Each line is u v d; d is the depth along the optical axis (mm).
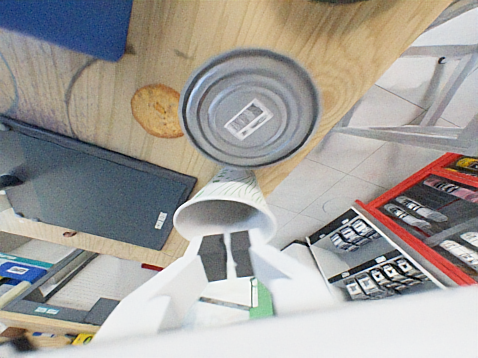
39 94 167
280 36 128
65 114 178
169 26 129
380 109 861
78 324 858
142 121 170
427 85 785
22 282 1013
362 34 124
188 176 209
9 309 831
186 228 129
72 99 168
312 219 1404
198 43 134
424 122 780
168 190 218
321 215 1367
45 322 824
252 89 89
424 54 624
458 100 813
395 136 499
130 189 222
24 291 903
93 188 226
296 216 1395
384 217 990
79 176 214
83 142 190
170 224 265
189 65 143
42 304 886
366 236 1186
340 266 1326
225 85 89
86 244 345
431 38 687
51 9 84
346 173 1108
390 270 871
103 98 165
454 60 688
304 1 116
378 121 897
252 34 128
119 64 147
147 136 187
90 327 864
